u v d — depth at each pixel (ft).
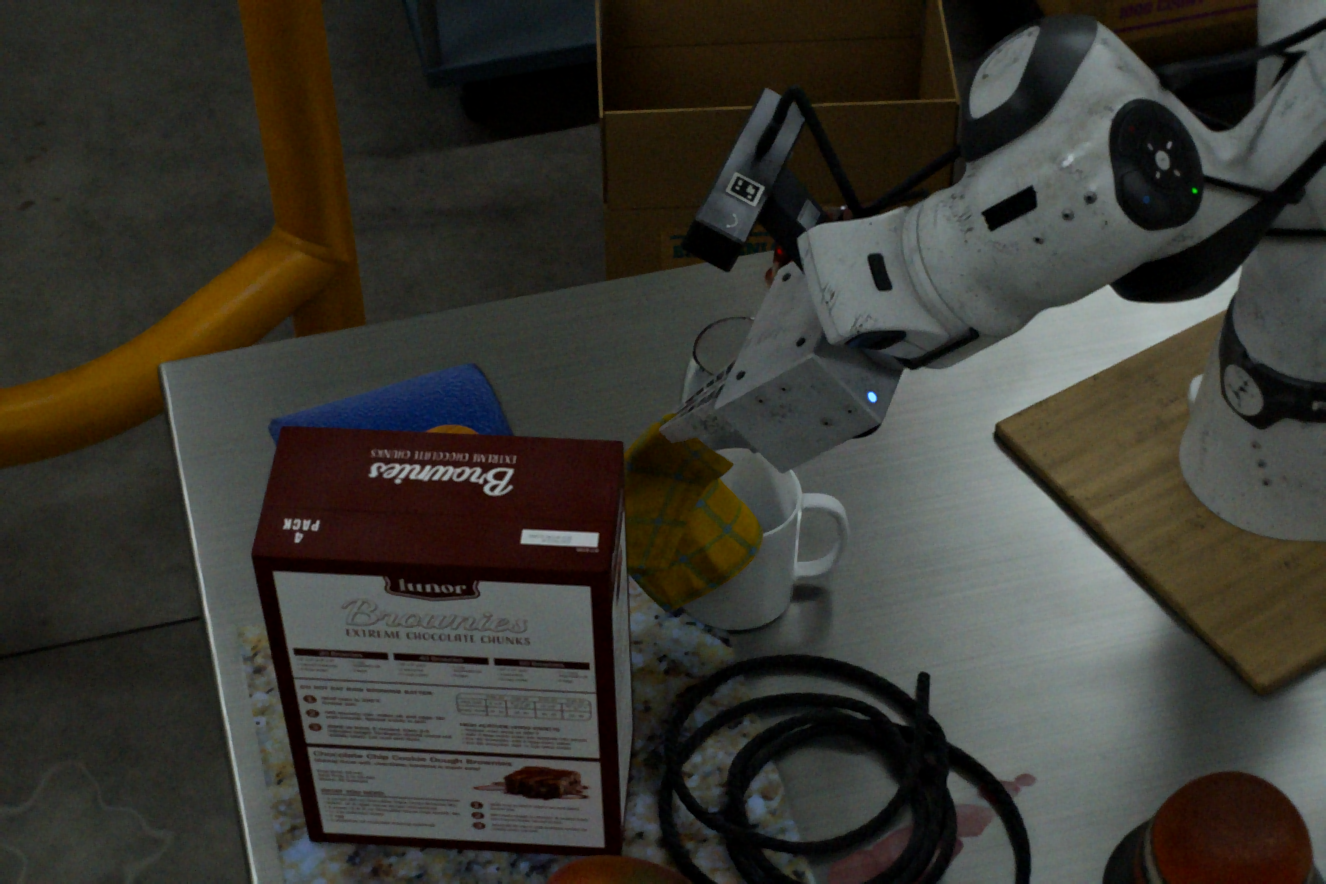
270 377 6.315
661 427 5.148
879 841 5.383
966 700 5.624
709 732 5.548
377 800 5.265
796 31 10.482
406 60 11.774
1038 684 5.650
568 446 4.880
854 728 5.530
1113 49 4.575
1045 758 5.518
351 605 4.799
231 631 5.785
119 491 10.034
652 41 10.493
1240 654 5.651
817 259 4.510
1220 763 5.502
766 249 10.035
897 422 6.182
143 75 11.731
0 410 8.515
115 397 8.603
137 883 8.827
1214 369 5.893
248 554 5.936
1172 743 5.539
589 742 5.062
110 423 8.621
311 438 4.905
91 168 11.309
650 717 5.600
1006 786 5.471
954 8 11.965
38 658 9.488
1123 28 10.740
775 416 4.747
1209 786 5.060
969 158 4.571
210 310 8.817
